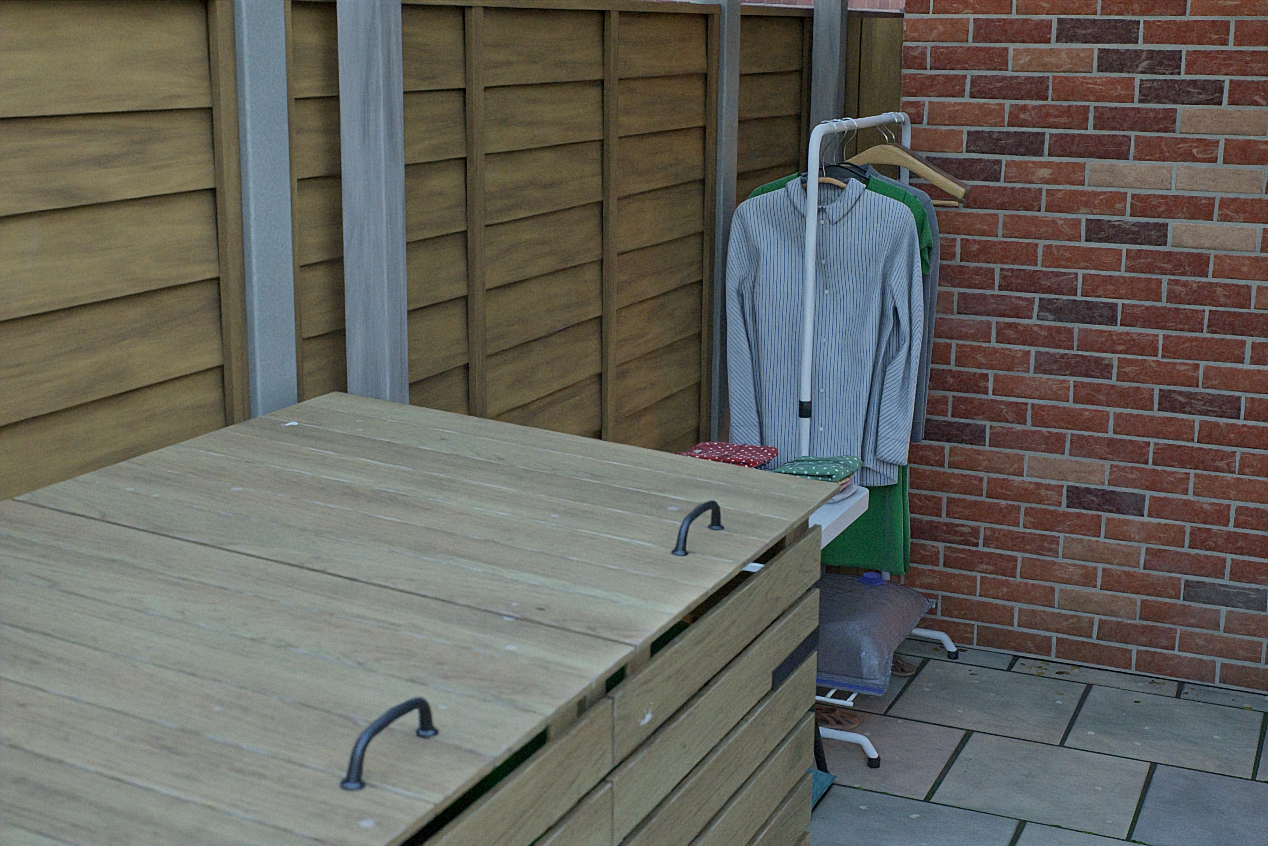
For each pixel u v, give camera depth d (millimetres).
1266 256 4417
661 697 1898
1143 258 4542
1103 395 4660
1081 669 4817
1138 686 4692
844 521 3777
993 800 3991
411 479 2261
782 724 2326
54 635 1672
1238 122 4376
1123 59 4461
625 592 1898
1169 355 4565
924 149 4726
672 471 2383
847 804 3959
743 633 2135
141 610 1751
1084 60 4503
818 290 4092
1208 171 4431
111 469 2214
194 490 2152
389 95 2636
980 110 4641
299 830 1331
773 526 2169
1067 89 4535
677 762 1966
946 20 4630
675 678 1932
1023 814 3919
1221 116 4390
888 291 3982
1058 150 4577
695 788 2031
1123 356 4619
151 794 1371
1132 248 4552
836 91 4729
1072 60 4515
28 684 1559
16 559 1870
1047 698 4606
